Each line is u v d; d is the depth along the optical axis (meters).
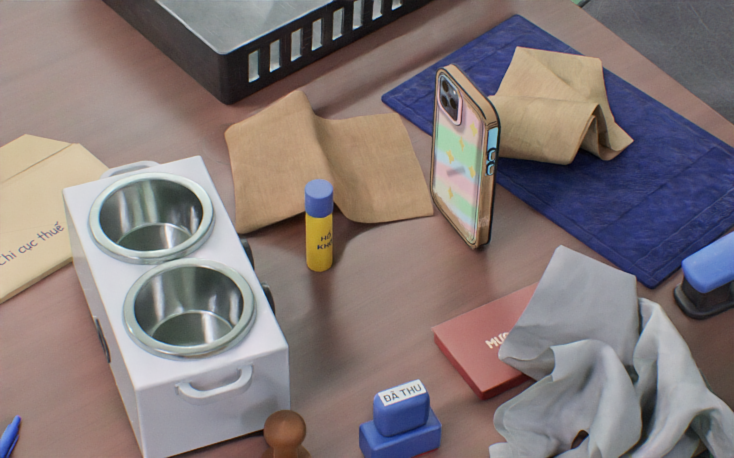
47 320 1.319
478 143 1.303
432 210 1.411
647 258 1.375
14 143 1.463
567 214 1.409
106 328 1.233
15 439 1.232
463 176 1.349
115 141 1.469
